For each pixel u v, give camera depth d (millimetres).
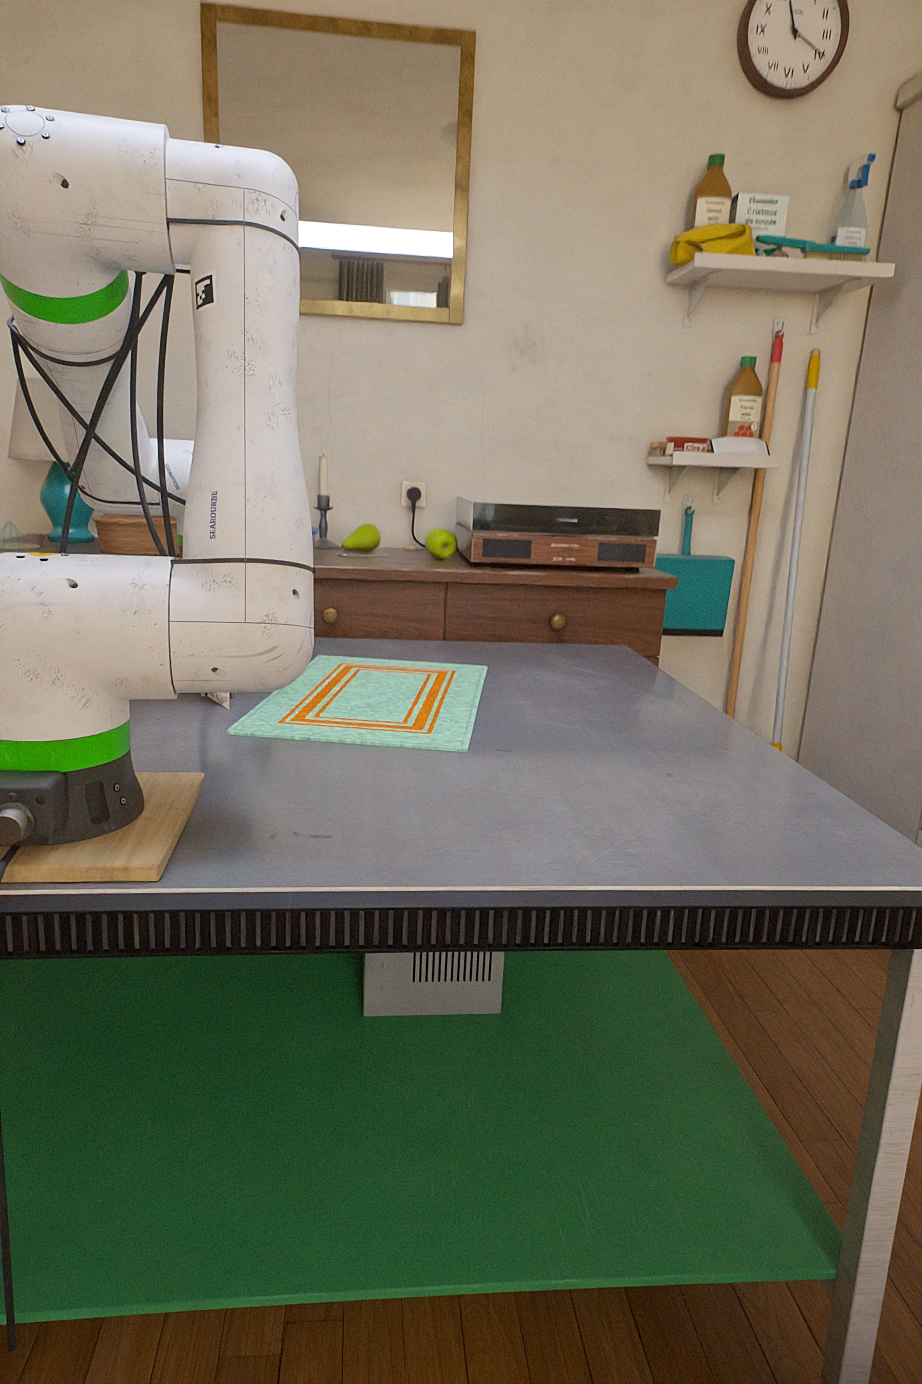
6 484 2233
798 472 2418
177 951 750
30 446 1961
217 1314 1163
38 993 1428
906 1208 1385
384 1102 1218
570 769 1116
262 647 815
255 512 812
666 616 2394
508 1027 1391
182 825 879
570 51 2117
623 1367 1121
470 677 1558
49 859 776
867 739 2271
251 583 808
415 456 2310
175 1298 932
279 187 845
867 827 975
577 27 2107
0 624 763
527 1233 1025
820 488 2435
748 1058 1710
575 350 2283
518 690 1499
